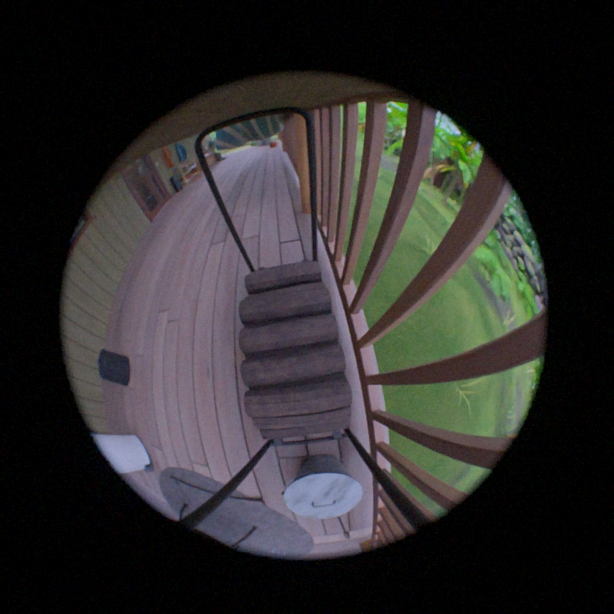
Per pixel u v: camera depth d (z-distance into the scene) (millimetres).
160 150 1018
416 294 214
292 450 560
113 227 834
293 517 358
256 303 534
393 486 130
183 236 1228
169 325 840
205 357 750
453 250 119
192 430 587
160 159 1197
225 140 751
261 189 1430
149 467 376
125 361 694
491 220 56
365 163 220
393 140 2783
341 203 441
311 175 386
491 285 824
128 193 866
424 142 75
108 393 600
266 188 1428
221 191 1584
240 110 104
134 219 1248
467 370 114
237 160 2526
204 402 655
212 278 949
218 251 1049
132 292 1031
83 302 495
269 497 433
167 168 1567
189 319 845
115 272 1075
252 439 584
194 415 624
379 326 375
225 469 502
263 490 455
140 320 884
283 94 61
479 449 50
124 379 631
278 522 329
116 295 1082
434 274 164
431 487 96
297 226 1113
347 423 457
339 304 820
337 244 619
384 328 351
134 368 723
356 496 274
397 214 209
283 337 486
